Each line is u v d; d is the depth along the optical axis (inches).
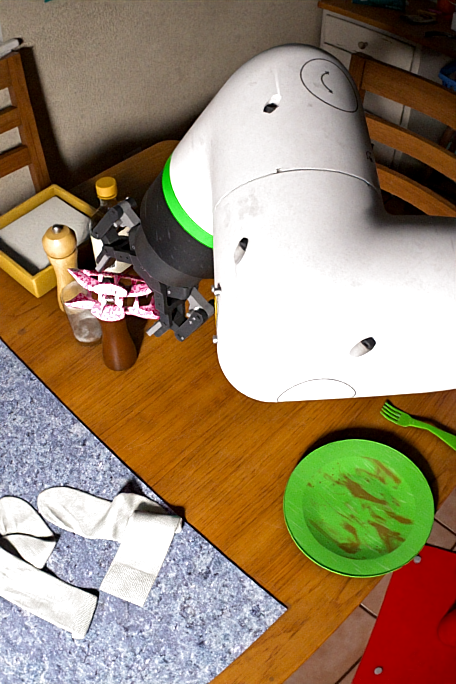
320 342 11.63
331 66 13.88
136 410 33.32
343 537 28.30
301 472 30.20
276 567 27.61
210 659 24.43
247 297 12.01
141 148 71.28
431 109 45.60
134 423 32.77
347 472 30.61
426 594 53.44
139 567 27.27
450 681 46.65
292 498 29.26
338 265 11.64
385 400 33.96
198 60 69.18
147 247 19.77
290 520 28.46
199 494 30.12
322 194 12.23
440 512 59.84
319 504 29.48
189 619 25.72
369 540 28.17
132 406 33.49
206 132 14.83
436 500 29.84
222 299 12.76
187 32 64.95
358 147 13.24
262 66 13.68
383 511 29.18
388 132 49.29
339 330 11.56
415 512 28.75
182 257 18.18
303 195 12.21
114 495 29.82
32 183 61.81
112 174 47.64
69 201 43.42
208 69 71.41
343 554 27.44
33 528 28.30
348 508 29.32
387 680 47.58
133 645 24.74
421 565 55.54
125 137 68.22
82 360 35.49
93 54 57.40
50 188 43.64
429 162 48.30
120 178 47.27
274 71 13.51
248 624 25.61
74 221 42.05
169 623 25.56
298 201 12.17
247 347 11.99
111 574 26.97
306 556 27.98
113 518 28.18
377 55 77.90
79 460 31.06
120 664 24.06
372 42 77.02
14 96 49.95
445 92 43.58
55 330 36.95
